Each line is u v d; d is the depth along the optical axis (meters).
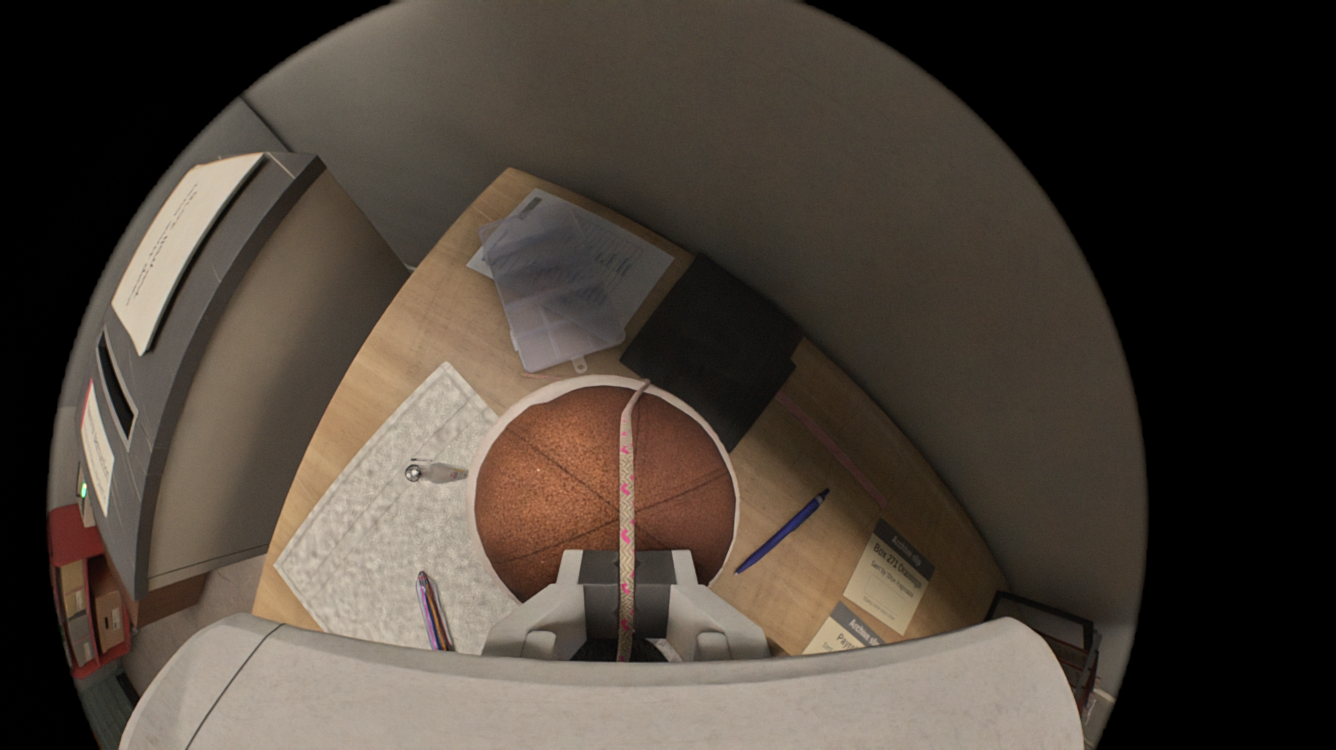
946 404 0.310
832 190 0.193
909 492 0.408
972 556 0.428
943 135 0.072
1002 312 0.159
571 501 0.220
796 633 0.412
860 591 0.413
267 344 0.285
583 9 0.096
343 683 0.054
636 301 0.367
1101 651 0.204
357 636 0.376
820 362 0.385
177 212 0.132
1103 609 0.187
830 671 0.054
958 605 0.434
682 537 0.239
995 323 0.174
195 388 0.215
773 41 0.082
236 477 0.335
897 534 0.410
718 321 0.370
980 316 0.184
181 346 0.178
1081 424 0.138
